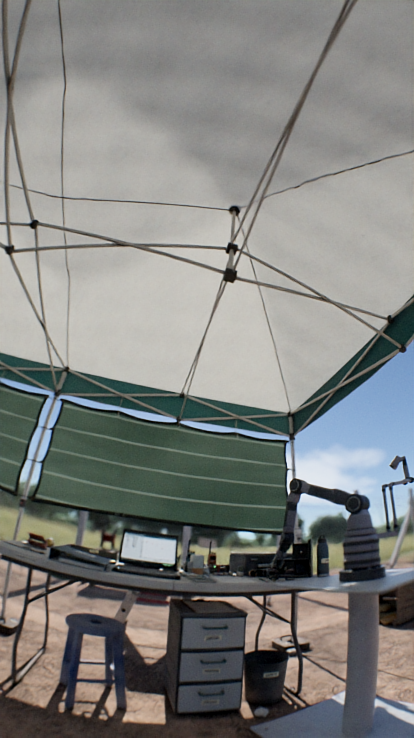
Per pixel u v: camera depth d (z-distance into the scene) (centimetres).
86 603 229.4
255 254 202.3
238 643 95.2
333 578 102.8
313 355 227.0
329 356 218.4
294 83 86.8
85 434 210.1
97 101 100.3
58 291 202.1
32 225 120.3
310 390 253.5
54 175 131.2
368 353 189.8
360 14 47.7
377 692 72.4
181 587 105.7
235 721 64.4
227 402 274.5
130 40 69.6
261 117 108.7
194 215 180.0
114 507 186.1
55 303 207.4
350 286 173.2
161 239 190.6
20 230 170.5
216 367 250.1
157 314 222.1
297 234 173.7
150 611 251.6
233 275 136.5
